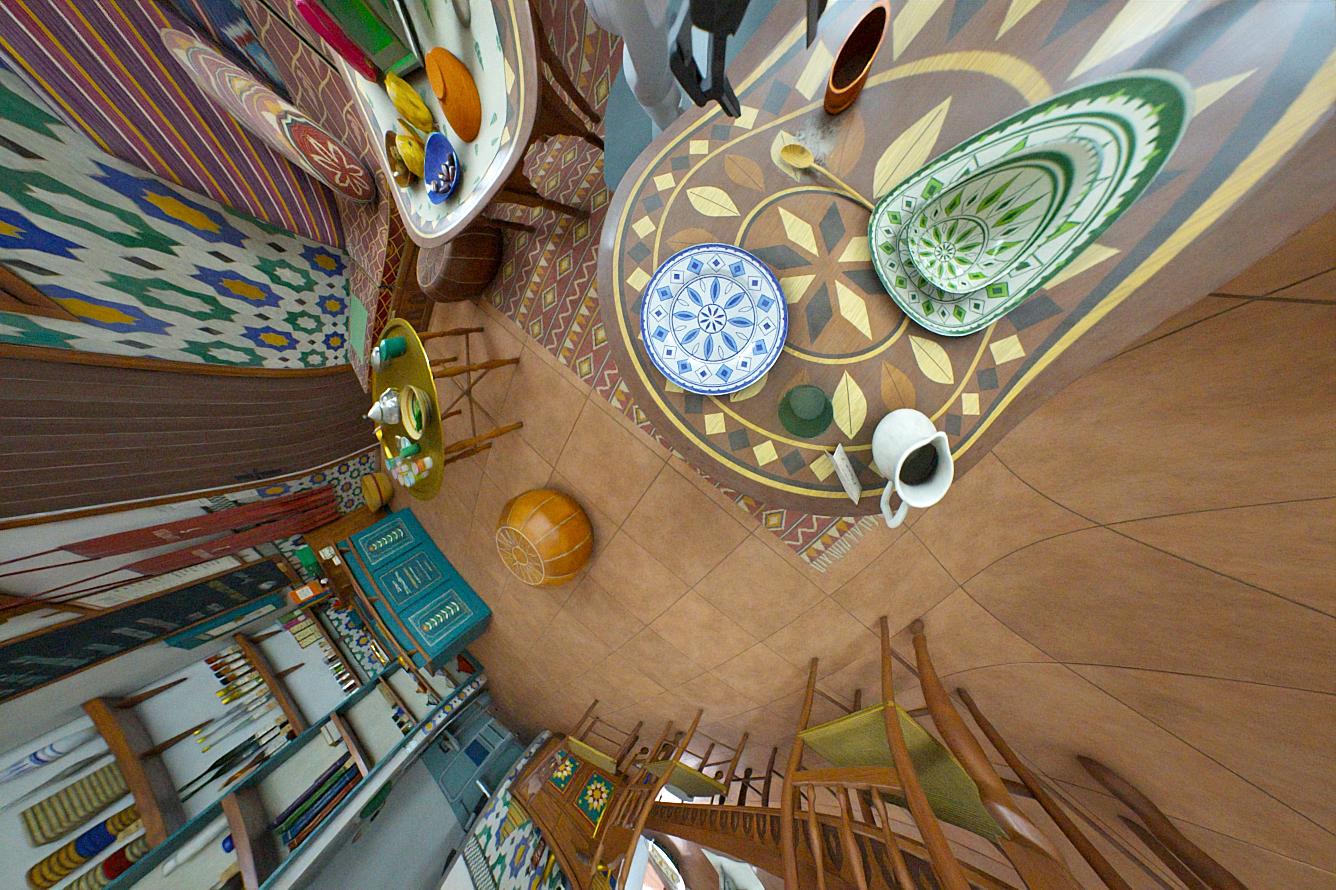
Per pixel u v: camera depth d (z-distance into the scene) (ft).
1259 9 0.841
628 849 3.238
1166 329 1.907
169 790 6.575
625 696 6.516
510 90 1.686
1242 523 2.094
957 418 1.293
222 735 7.038
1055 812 2.547
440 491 7.050
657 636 5.312
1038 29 0.906
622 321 1.941
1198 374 1.932
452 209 2.256
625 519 4.789
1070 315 0.990
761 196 1.386
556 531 4.377
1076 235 0.912
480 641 9.332
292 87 3.255
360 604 5.786
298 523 6.558
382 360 3.260
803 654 4.217
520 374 4.826
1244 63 0.851
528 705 10.018
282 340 4.514
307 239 4.080
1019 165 0.849
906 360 1.356
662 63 1.403
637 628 5.457
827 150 1.138
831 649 3.996
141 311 3.821
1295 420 1.921
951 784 2.233
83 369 3.938
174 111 3.217
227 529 5.654
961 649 3.098
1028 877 1.705
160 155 3.270
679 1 1.746
